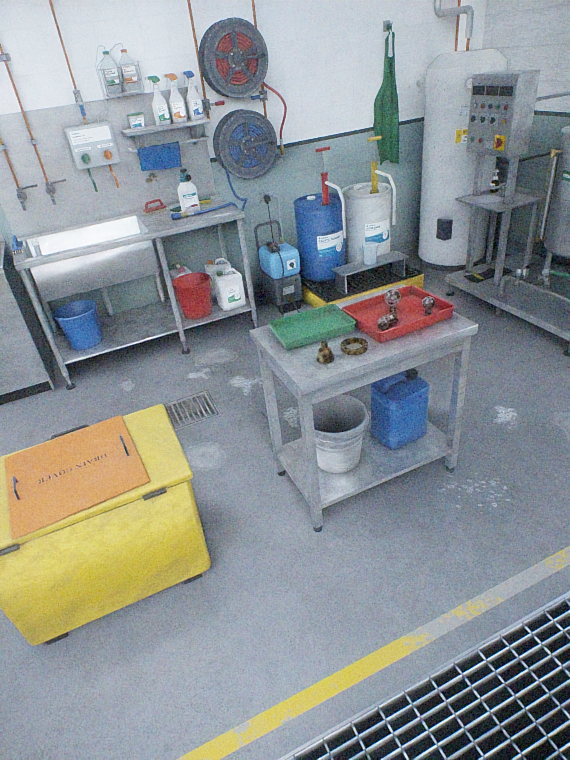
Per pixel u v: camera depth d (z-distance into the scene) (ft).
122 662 5.971
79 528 5.472
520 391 9.414
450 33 13.009
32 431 10.054
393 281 13.011
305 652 5.834
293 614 6.237
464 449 8.305
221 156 11.550
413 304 7.069
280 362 6.202
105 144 10.577
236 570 6.854
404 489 7.728
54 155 10.685
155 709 5.499
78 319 10.817
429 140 12.819
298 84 12.074
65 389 11.246
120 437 6.158
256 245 13.031
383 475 7.303
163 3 10.259
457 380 6.950
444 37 12.995
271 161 12.075
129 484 5.619
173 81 10.612
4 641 6.359
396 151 13.456
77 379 11.553
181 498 5.872
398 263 13.144
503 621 5.882
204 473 8.506
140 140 10.769
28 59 9.807
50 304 12.134
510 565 6.468
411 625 5.961
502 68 11.641
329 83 12.359
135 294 12.868
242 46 10.700
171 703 5.532
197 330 12.945
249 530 7.397
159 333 11.584
